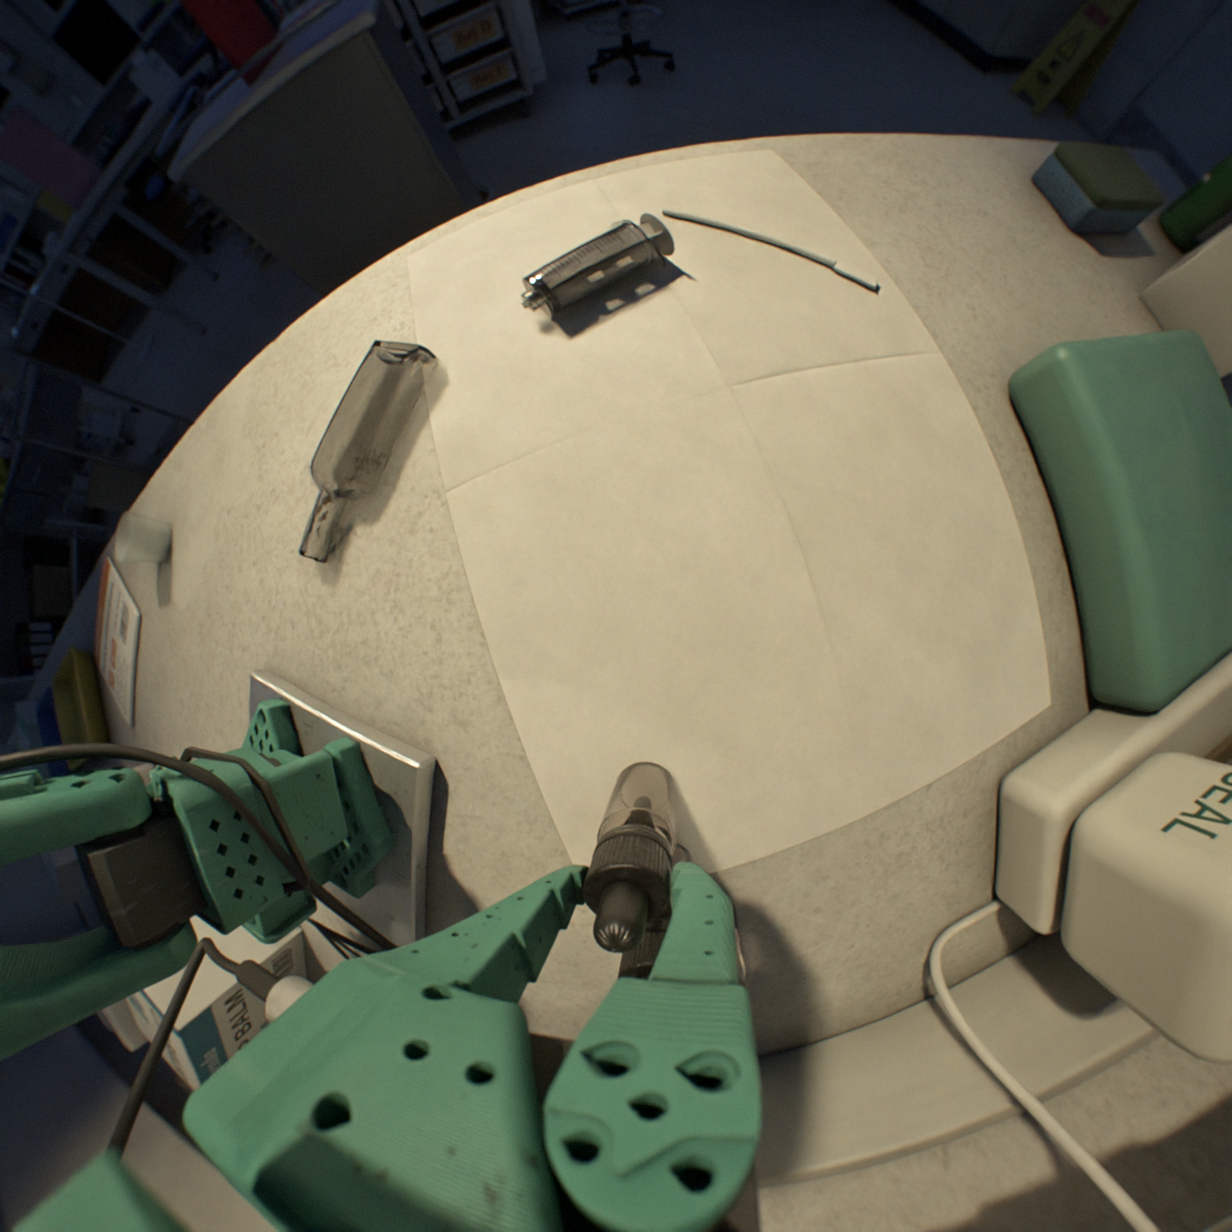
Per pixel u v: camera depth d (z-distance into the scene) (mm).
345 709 186
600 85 1031
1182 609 79
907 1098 92
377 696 183
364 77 288
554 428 168
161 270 1486
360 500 183
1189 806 51
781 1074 139
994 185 121
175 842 63
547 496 169
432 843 181
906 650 150
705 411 160
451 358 175
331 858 157
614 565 166
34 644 1076
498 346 171
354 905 175
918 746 149
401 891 168
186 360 1434
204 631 208
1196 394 71
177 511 216
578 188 164
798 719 157
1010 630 141
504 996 57
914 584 149
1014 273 127
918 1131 75
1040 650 137
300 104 285
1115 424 84
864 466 151
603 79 1027
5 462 500
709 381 159
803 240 148
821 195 145
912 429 146
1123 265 106
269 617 194
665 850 104
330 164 423
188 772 72
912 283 141
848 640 154
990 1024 103
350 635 185
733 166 151
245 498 199
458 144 1142
